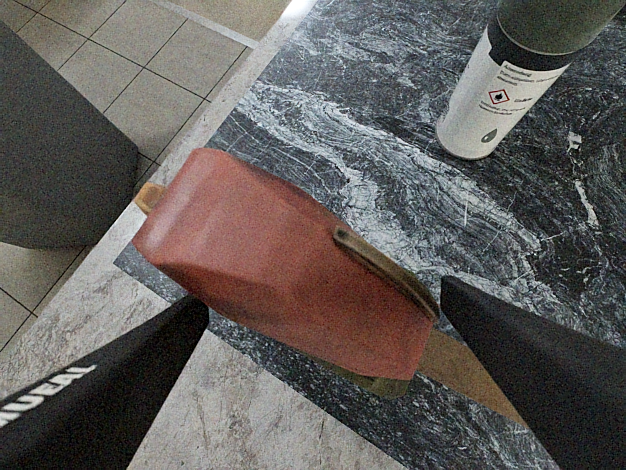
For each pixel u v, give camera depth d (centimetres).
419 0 35.8
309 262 6.4
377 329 7.6
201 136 32.1
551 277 26.5
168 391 7.1
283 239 6.4
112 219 100.8
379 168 30.1
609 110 30.7
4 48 69.5
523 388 5.9
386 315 7.8
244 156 31.1
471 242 27.6
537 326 6.0
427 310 8.9
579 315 25.6
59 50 135.4
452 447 23.4
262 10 136.5
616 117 30.5
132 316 27.2
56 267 107.7
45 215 80.7
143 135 121.2
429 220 28.4
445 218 28.4
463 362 13.2
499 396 14.1
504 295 26.3
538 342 5.5
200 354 26.1
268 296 6.4
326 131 31.5
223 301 7.0
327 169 30.3
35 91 76.4
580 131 30.2
